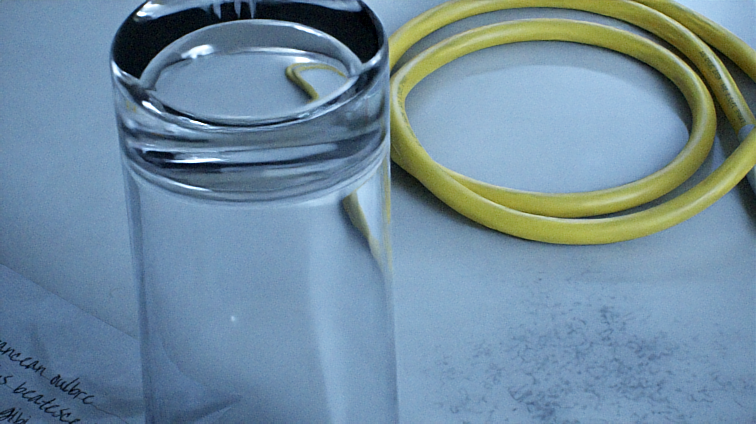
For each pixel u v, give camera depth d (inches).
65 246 21.85
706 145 22.79
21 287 21.21
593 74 24.36
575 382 20.05
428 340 20.57
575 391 19.94
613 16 25.25
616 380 20.06
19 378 20.08
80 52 24.87
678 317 20.81
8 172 22.92
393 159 22.84
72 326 20.71
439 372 20.18
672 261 21.53
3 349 20.43
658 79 24.26
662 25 24.77
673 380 20.05
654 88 24.11
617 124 23.53
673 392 19.91
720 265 21.47
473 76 24.36
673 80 24.02
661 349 20.42
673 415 19.66
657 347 20.44
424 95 24.05
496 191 22.08
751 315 20.82
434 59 24.22
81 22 25.42
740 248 21.69
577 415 19.67
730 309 20.90
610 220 21.59
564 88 24.13
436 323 20.77
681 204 21.61
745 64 24.10
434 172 22.07
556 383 20.04
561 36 24.78
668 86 24.14
